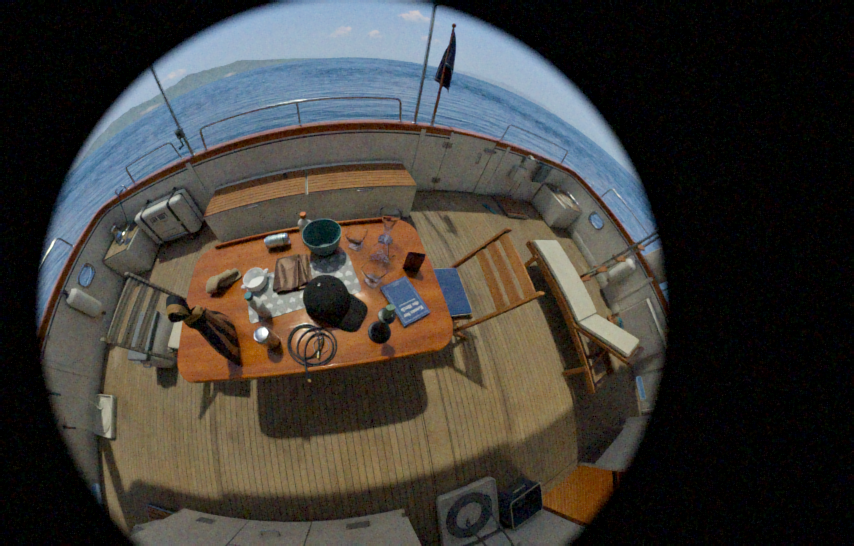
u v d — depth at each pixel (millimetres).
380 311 627
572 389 1291
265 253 947
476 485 1008
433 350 738
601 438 1020
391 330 789
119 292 1684
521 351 1477
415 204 2207
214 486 1027
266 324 794
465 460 1147
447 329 791
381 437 1244
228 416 1267
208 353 737
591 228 1789
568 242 2162
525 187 2218
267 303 830
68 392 794
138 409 1196
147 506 797
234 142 1385
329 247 824
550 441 1122
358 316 784
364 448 1213
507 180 2137
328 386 1388
